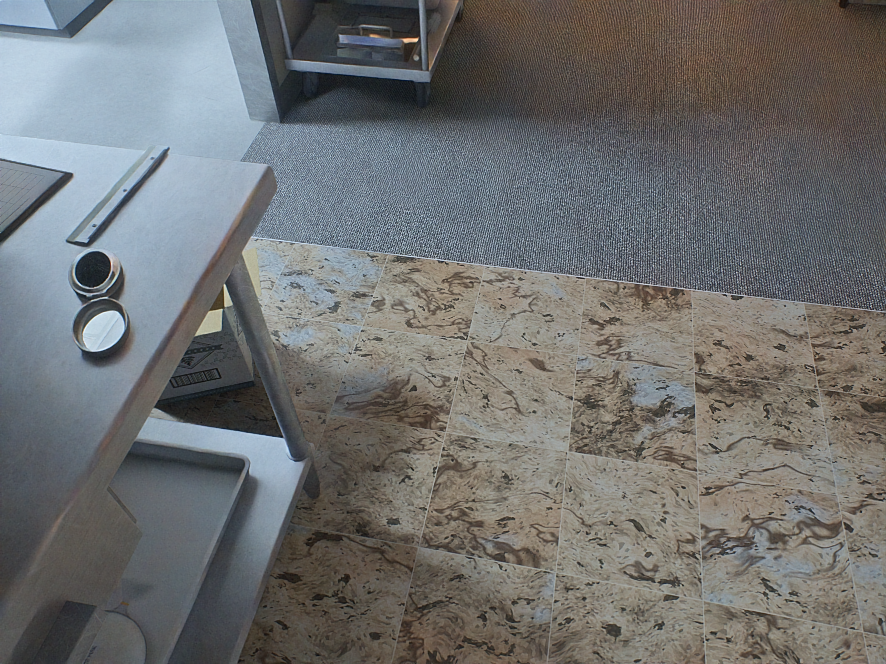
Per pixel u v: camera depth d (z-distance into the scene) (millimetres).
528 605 1480
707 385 1834
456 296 2063
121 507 814
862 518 1590
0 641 615
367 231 2260
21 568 635
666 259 2141
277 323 2012
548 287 2078
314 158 2521
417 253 2187
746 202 2303
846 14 3082
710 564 1528
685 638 1432
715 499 1626
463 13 3203
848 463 1679
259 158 2528
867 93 2687
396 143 2569
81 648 692
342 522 1611
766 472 1668
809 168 2407
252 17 2367
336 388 1857
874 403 1787
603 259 2149
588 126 2606
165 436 1537
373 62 2591
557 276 2106
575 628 1448
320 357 1927
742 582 1502
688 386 1833
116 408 744
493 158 2495
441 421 1781
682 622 1452
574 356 1907
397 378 1873
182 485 1454
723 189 2349
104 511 753
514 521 1602
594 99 2722
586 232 2230
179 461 1491
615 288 2068
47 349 799
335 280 2119
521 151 2518
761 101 2677
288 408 1360
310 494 1619
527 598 1489
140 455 1503
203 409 1825
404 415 1796
